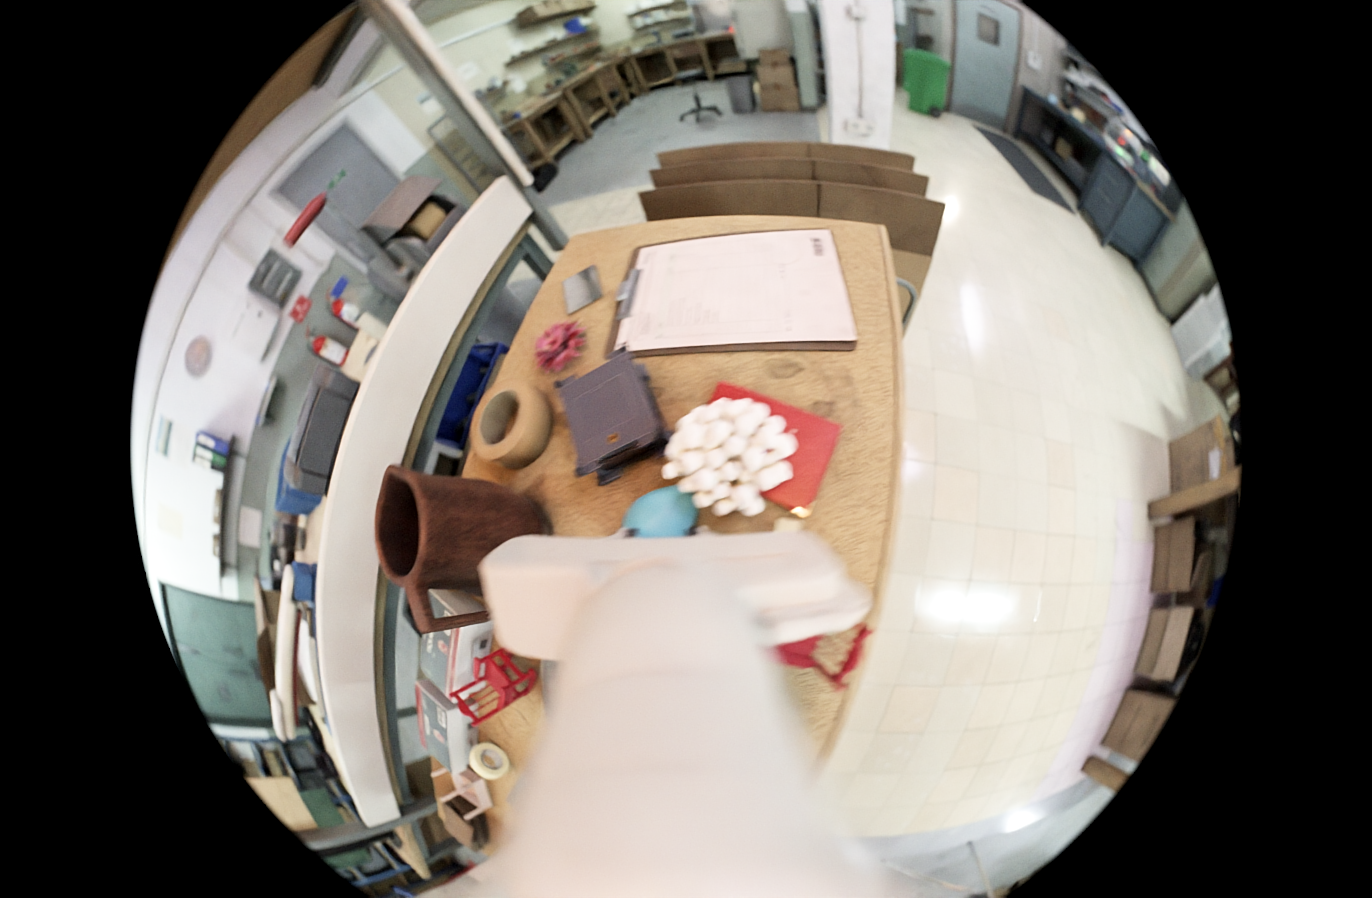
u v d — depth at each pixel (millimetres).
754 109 2124
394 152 1291
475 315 503
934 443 963
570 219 2032
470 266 407
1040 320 916
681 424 268
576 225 1968
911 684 734
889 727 697
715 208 647
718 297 392
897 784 579
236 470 739
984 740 522
